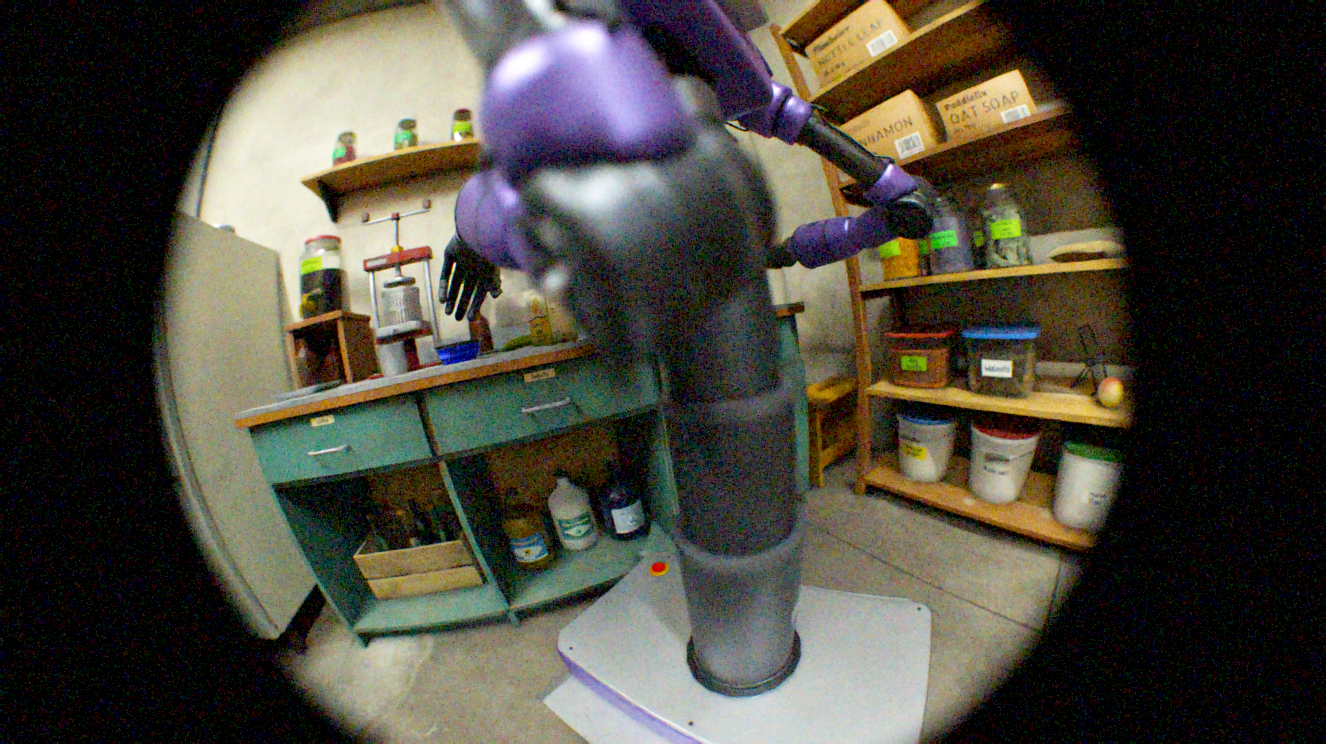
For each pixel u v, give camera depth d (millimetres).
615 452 1410
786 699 275
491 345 1057
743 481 282
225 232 462
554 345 731
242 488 450
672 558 692
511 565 923
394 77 913
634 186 117
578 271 128
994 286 743
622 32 106
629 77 108
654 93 115
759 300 284
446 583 761
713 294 154
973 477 707
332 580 538
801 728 219
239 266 554
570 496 1009
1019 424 588
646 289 120
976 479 687
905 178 474
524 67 99
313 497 615
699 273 134
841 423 1481
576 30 95
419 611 652
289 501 501
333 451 507
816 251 802
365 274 983
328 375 789
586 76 102
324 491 681
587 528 1014
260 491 526
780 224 1719
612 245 111
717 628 309
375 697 354
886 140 755
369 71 848
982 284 788
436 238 1098
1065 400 413
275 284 775
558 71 100
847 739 175
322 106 775
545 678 543
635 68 109
